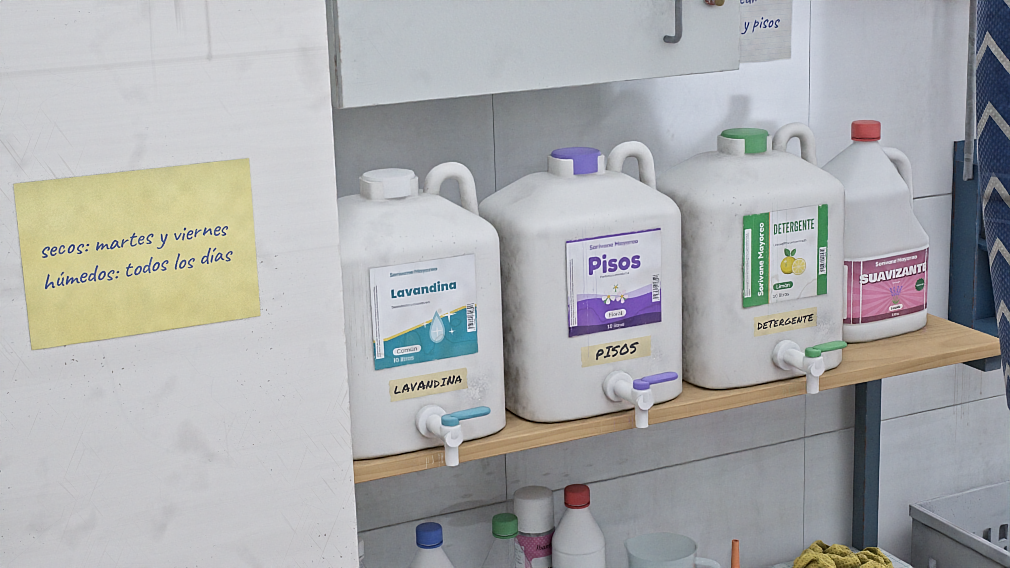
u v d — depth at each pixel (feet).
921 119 8.296
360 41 6.068
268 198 4.932
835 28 7.946
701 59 6.729
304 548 5.233
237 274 4.938
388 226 6.103
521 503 7.347
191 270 4.873
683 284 6.879
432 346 6.192
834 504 8.584
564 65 6.459
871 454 8.414
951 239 8.528
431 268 6.120
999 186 0.987
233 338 4.978
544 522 7.363
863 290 7.395
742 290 6.773
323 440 5.182
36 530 4.835
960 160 8.429
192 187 4.820
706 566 8.299
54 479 4.826
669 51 6.655
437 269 6.132
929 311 8.589
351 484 5.258
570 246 6.362
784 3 7.780
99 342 4.799
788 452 8.375
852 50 8.018
